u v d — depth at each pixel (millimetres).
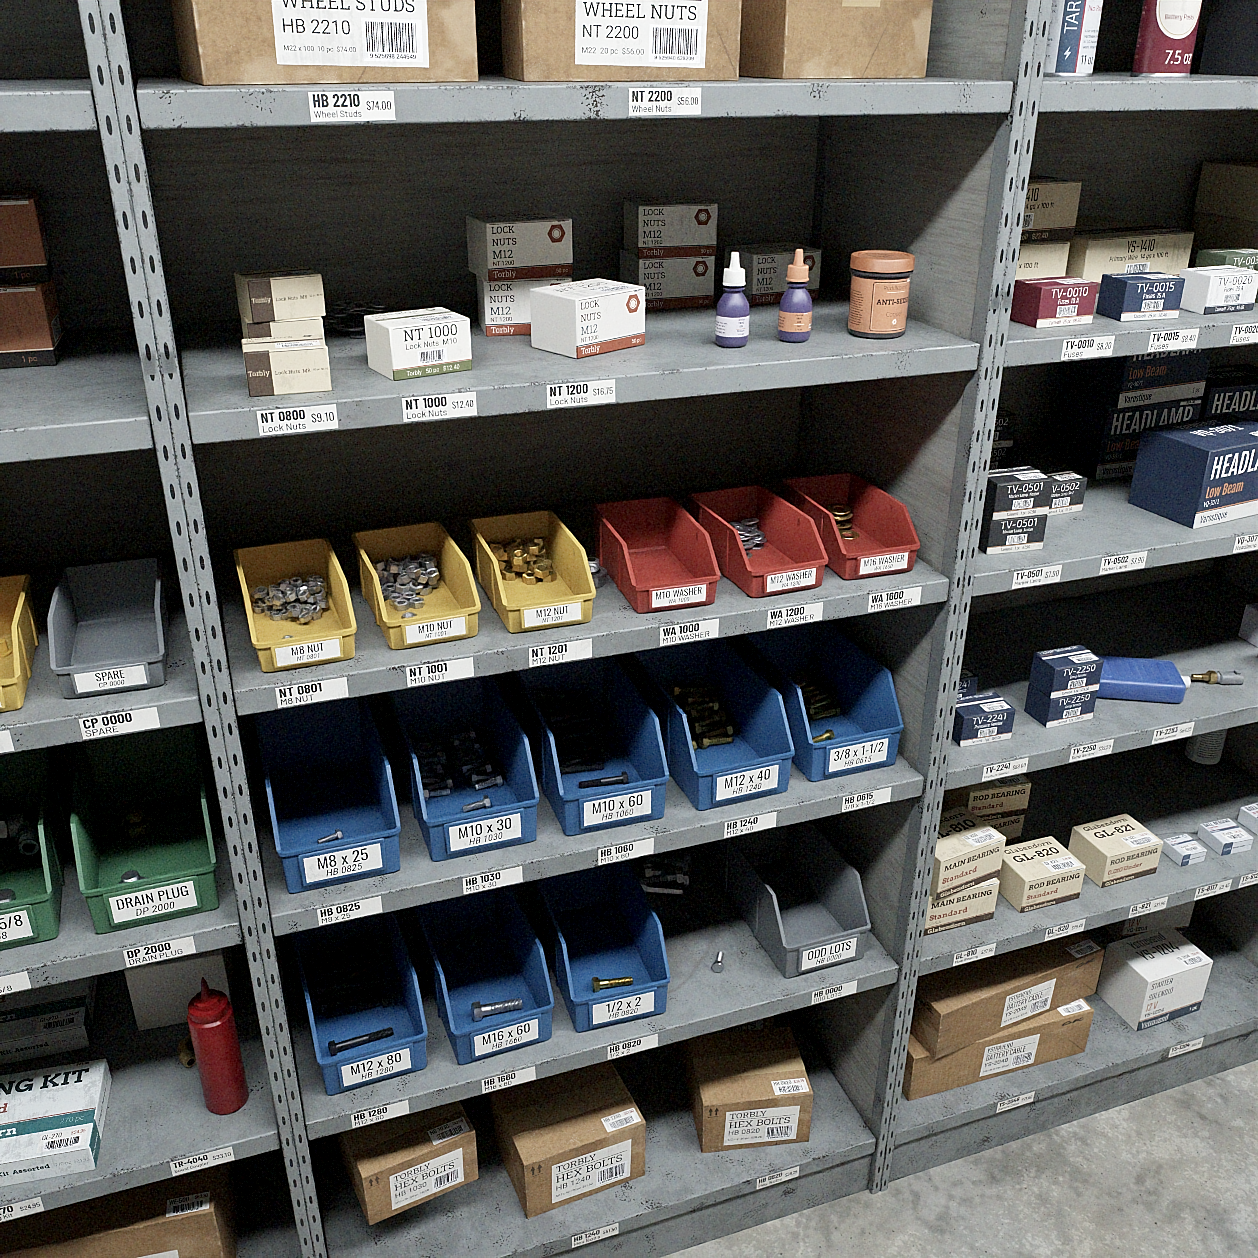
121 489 1572
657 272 1558
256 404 1167
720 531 1530
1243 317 1550
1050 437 2056
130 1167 1496
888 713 1700
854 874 1831
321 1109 1580
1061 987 2100
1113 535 1680
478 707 1733
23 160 1382
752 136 1661
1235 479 1700
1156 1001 2189
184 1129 1549
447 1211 1867
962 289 1440
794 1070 1982
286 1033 1480
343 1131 1757
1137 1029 2206
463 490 1735
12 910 1327
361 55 1131
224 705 1272
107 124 1015
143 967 1661
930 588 1538
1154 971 2179
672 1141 1987
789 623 1484
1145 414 1869
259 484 1631
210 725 1276
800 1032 2207
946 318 1479
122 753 1572
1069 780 2287
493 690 1658
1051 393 2018
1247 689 1904
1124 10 1771
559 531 1507
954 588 1545
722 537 1528
